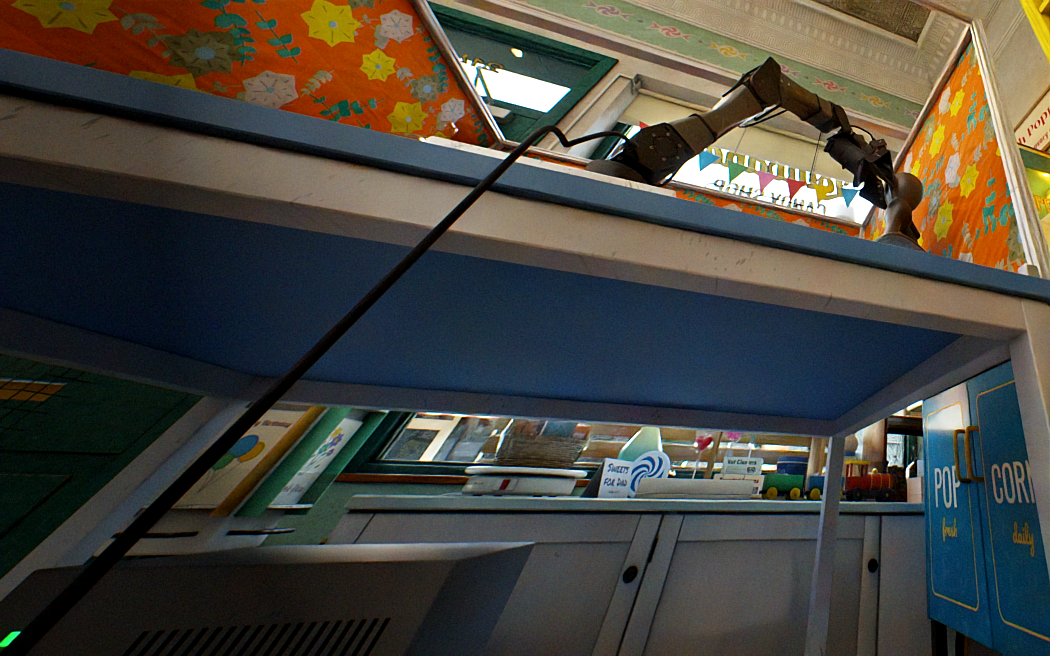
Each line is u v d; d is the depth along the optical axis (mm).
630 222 326
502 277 420
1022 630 648
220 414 735
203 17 626
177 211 328
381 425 1317
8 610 340
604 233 313
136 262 401
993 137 718
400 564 428
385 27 881
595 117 2184
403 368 718
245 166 253
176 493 146
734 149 2545
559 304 476
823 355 629
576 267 314
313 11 754
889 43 3498
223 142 256
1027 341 413
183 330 565
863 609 1010
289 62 739
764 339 570
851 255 379
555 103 2139
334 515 1076
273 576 396
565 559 878
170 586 373
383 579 418
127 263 403
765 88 692
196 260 396
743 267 340
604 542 913
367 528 800
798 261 364
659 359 656
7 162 221
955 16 935
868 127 1235
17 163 222
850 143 915
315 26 763
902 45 3513
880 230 1372
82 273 422
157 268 411
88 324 549
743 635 910
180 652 356
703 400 917
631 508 958
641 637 848
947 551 895
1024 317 428
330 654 382
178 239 364
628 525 942
